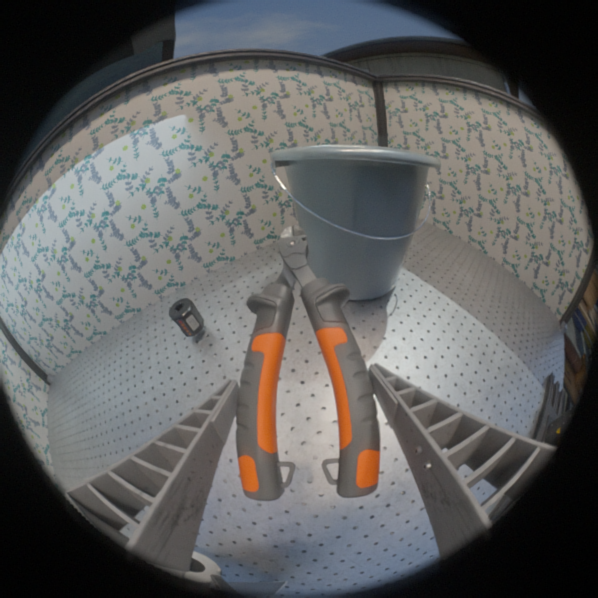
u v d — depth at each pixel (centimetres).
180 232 40.6
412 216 23.6
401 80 27.3
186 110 23.7
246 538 8.6
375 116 46.9
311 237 30.9
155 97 16.9
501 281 32.9
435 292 35.0
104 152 17.8
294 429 22.6
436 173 45.5
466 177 36.2
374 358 27.6
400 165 17.1
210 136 31.1
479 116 16.8
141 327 38.7
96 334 35.9
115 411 22.0
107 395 24.4
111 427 19.1
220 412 6.8
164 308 42.7
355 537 7.8
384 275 31.0
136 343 35.0
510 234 30.2
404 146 49.3
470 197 38.8
